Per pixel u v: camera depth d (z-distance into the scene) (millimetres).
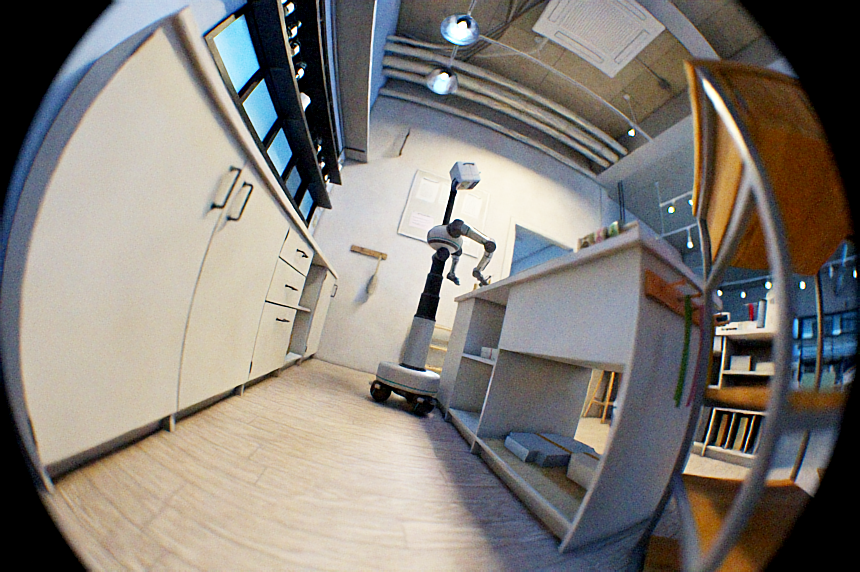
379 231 2702
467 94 2657
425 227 2783
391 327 2632
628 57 1256
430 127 2953
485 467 938
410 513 549
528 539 469
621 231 624
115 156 161
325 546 348
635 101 2038
